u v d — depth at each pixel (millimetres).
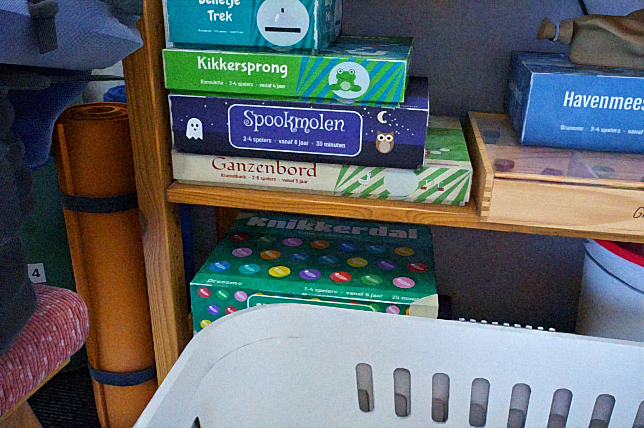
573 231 616
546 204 589
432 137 753
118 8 477
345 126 624
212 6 608
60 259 927
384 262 801
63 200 743
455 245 989
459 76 881
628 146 677
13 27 343
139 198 688
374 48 681
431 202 654
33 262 911
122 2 455
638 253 685
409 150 623
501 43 853
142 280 802
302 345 651
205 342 588
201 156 675
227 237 864
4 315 364
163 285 731
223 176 680
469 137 792
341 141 632
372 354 640
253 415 649
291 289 726
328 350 648
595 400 611
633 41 670
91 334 817
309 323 644
